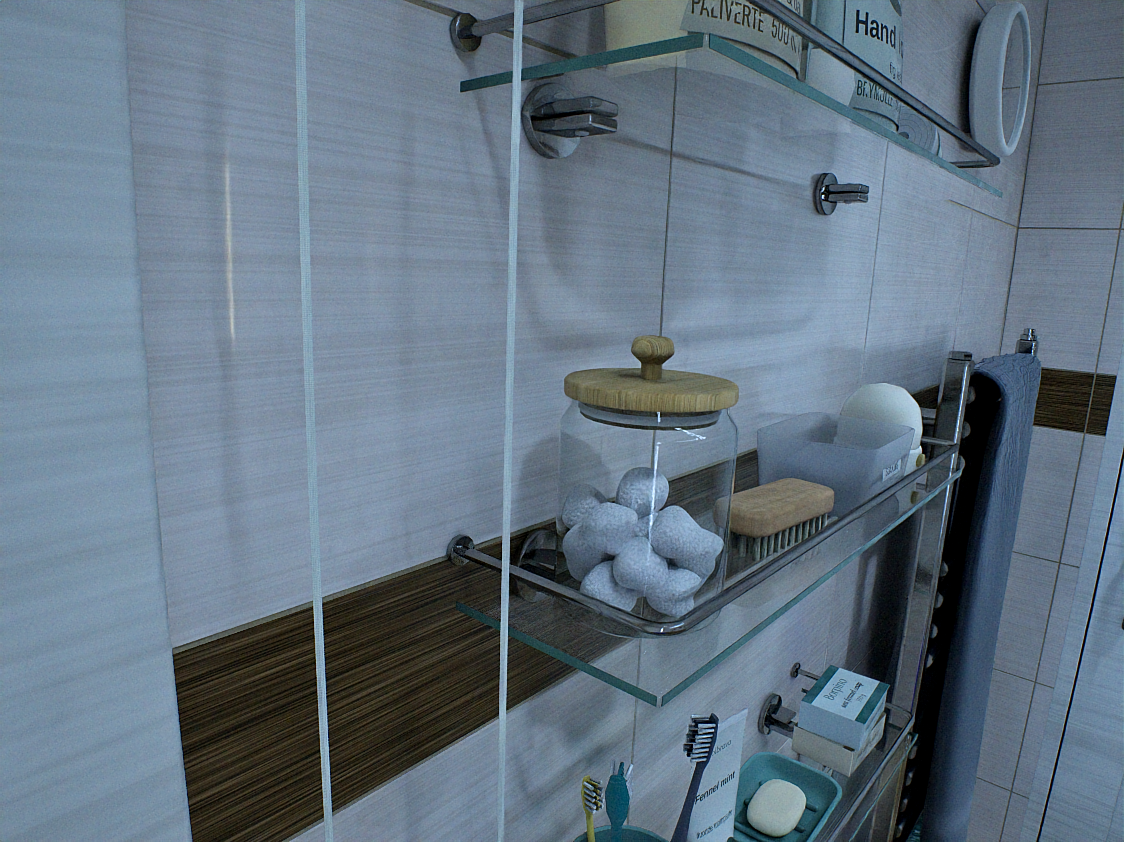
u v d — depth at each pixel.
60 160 0.202
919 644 0.871
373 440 0.318
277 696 0.302
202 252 0.250
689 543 0.325
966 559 0.899
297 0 0.160
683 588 0.326
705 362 0.524
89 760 0.234
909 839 1.169
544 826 0.467
